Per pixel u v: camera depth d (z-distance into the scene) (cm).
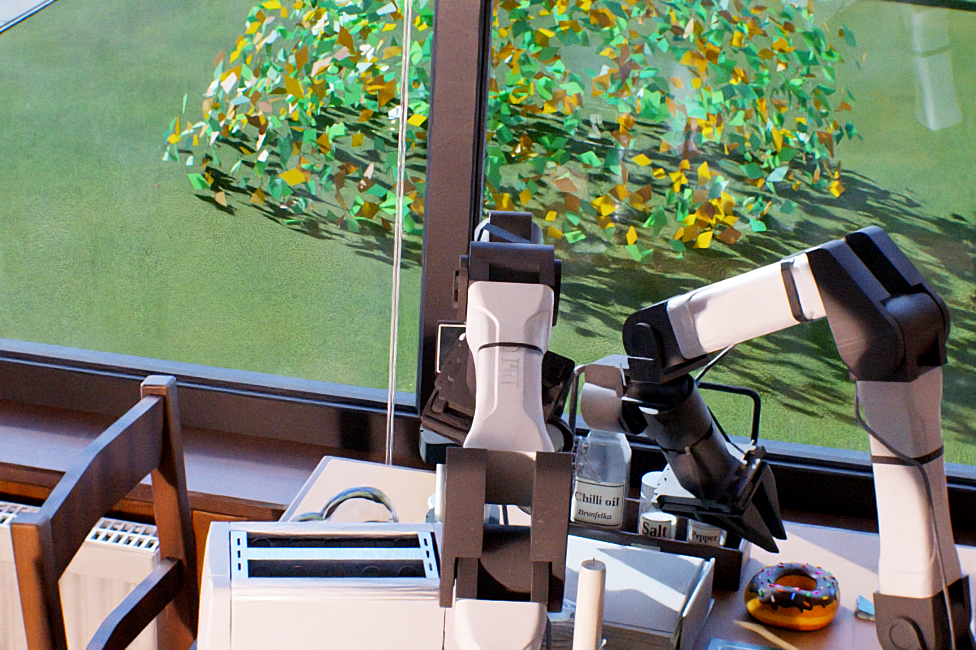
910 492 191.0
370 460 283.6
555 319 177.9
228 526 192.5
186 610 244.9
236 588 182.3
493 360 165.9
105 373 290.6
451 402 188.3
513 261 173.7
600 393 212.5
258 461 281.3
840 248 189.4
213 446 284.7
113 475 226.5
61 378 291.5
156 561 266.0
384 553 189.5
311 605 182.9
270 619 183.0
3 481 279.6
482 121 269.6
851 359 189.4
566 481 157.3
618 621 207.9
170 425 237.5
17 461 276.8
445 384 189.7
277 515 270.4
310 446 286.5
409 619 184.5
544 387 189.7
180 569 243.2
